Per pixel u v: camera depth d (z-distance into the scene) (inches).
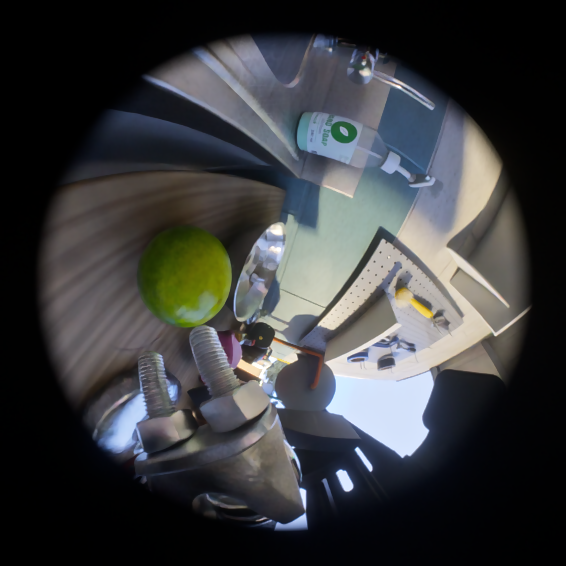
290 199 8.28
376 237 7.46
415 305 7.30
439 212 3.13
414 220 4.94
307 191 7.52
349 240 8.64
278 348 27.87
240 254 3.84
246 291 8.00
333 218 8.10
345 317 12.55
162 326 2.27
